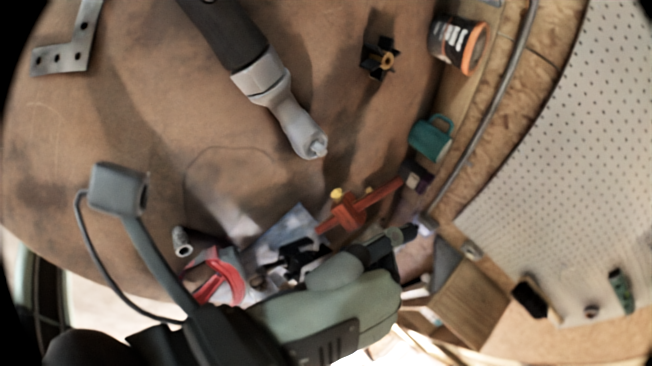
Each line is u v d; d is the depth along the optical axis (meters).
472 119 0.417
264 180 0.241
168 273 0.053
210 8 0.065
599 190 0.173
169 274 0.054
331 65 0.194
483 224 0.534
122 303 0.855
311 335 0.069
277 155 0.231
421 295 0.799
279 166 0.245
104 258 0.102
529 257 0.416
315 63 0.180
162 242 0.167
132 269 0.141
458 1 0.234
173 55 0.086
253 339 0.055
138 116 0.090
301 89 0.192
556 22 0.120
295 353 0.062
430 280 0.749
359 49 0.202
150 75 0.081
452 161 0.550
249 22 0.089
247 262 0.331
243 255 0.306
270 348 0.057
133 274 0.145
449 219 0.706
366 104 0.284
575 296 0.267
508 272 0.519
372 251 0.115
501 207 0.446
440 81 0.408
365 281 0.096
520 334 0.602
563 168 0.245
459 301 0.634
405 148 0.524
